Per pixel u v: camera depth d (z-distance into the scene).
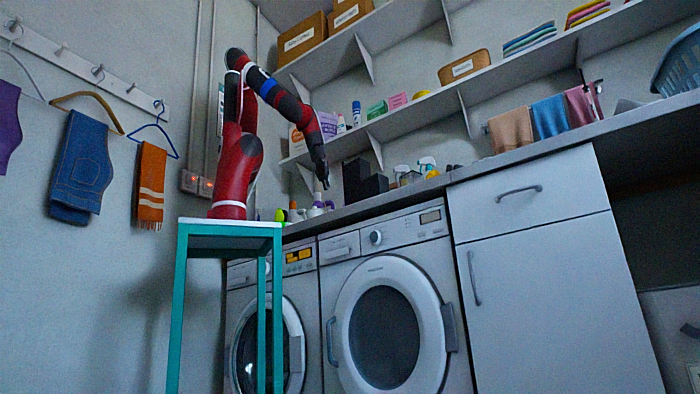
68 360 1.142
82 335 1.190
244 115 1.646
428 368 1.093
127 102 1.494
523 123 1.615
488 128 1.790
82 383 1.164
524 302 1.013
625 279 0.903
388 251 1.296
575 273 0.963
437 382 1.080
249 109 1.668
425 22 2.093
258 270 1.457
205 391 1.563
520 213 1.069
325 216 1.449
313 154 1.561
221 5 2.178
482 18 1.946
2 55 1.142
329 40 2.138
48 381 1.087
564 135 1.037
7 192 1.087
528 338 0.989
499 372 1.010
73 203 1.189
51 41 1.267
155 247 1.484
